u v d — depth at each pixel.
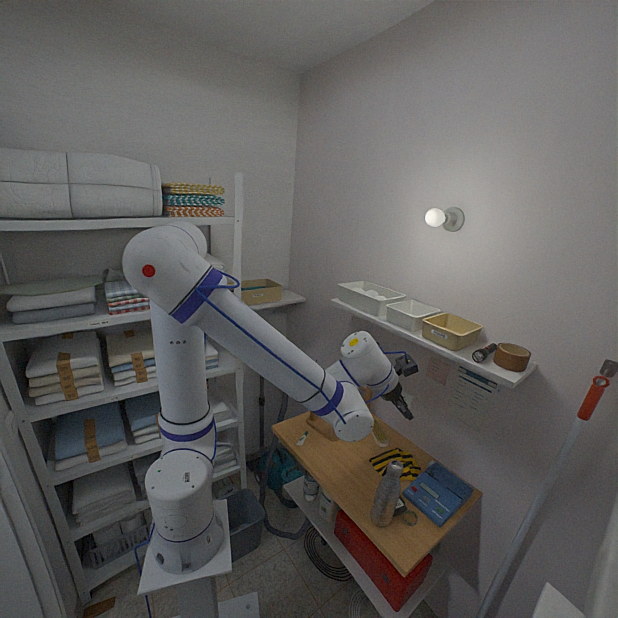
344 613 1.333
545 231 0.775
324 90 1.387
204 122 1.336
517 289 0.862
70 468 1.115
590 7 0.659
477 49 0.831
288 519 1.783
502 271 0.891
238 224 1.184
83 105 1.067
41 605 1.038
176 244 0.535
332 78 1.330
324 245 1.582
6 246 1.058
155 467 0.721
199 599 0.855
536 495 0.827
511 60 0.771
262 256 1.756
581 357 0.748
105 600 1.320
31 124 1.007
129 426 1.377
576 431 0.723
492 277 0.920
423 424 1.226
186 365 0.744
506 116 0.801
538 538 0.896
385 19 1.006
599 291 0.700
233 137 1.437
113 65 1.079
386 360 0.883
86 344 1.144
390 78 1.085
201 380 0.798
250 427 2.123
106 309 1.087
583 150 0.685
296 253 1.800
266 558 1.546
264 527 1.720
